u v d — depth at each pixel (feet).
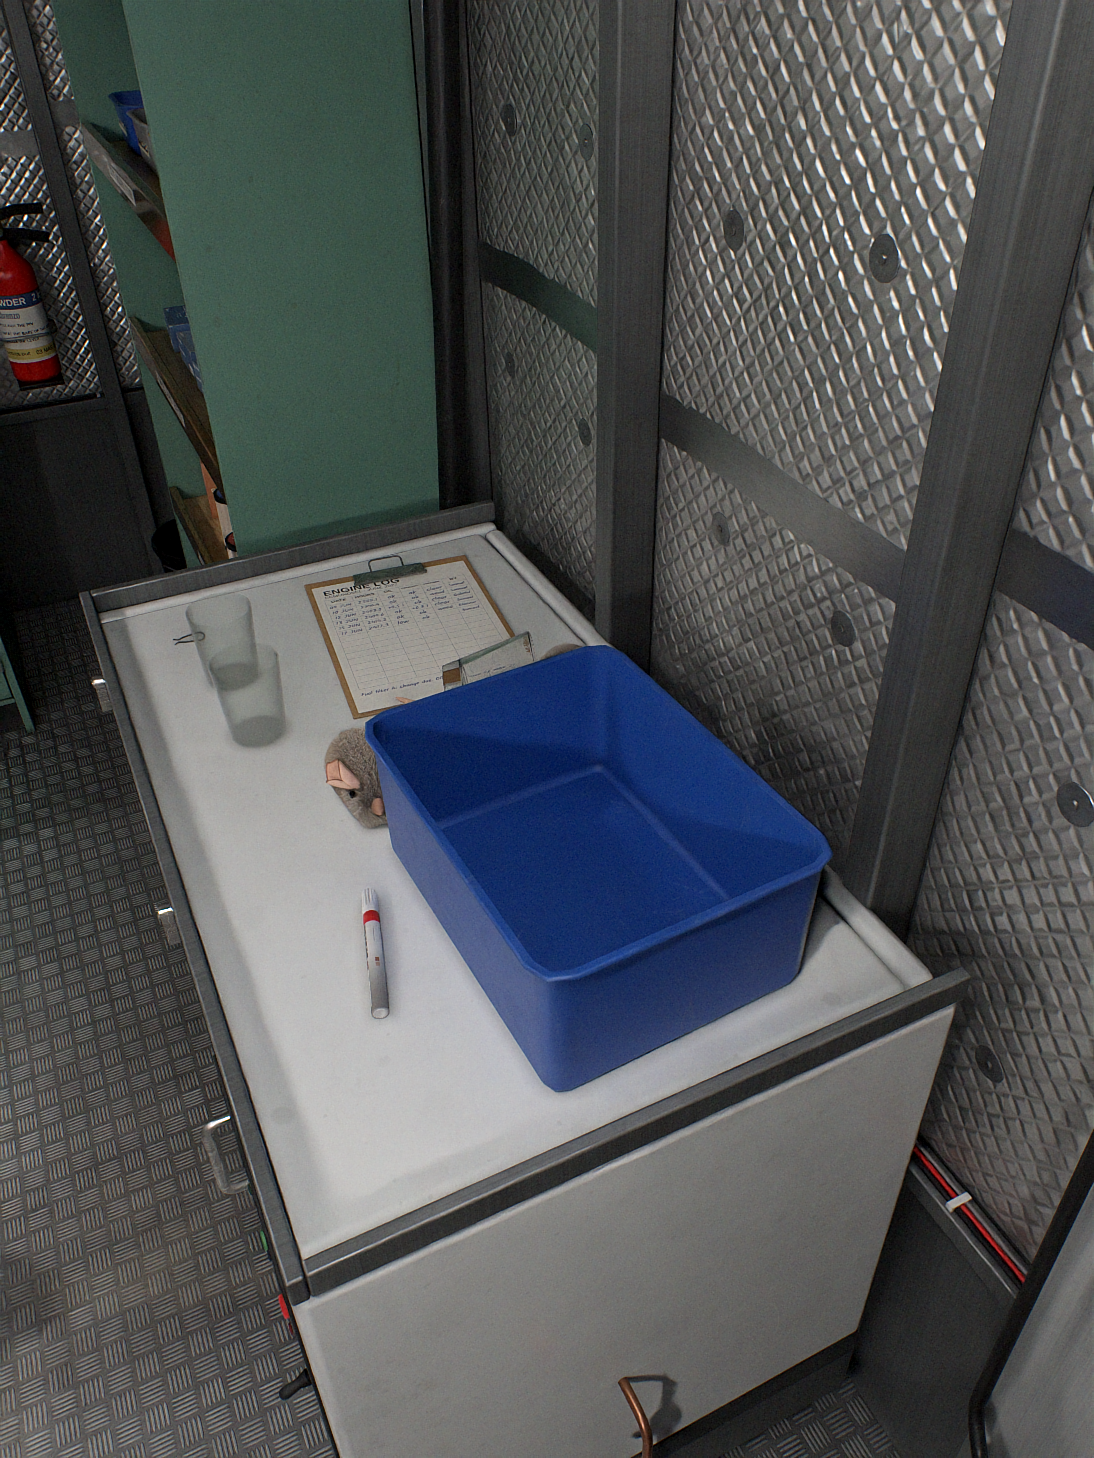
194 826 3.747
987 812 3.068
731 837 3.317
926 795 3.202
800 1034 3.052
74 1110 6.074
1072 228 2.299
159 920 7.164
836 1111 3.148
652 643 4.658
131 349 9.415
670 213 3.662
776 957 3.033
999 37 2.355
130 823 7.901
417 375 5.487
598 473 4.234
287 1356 5.048
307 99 4.632
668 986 2.842
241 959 3.285
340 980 3.216
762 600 3.784
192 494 8.102
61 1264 5.402
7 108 8.169
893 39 2.605
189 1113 6.046
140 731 4.168
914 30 2.547
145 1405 4.897
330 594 4.906
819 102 2.885
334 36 4.552
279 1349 5.072
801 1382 4.625
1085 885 2.808
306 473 5.511
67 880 7.465
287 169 4.741
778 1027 3.058
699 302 3.628
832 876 3.510
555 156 4.231
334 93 4.663
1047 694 2.749
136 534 10.304
